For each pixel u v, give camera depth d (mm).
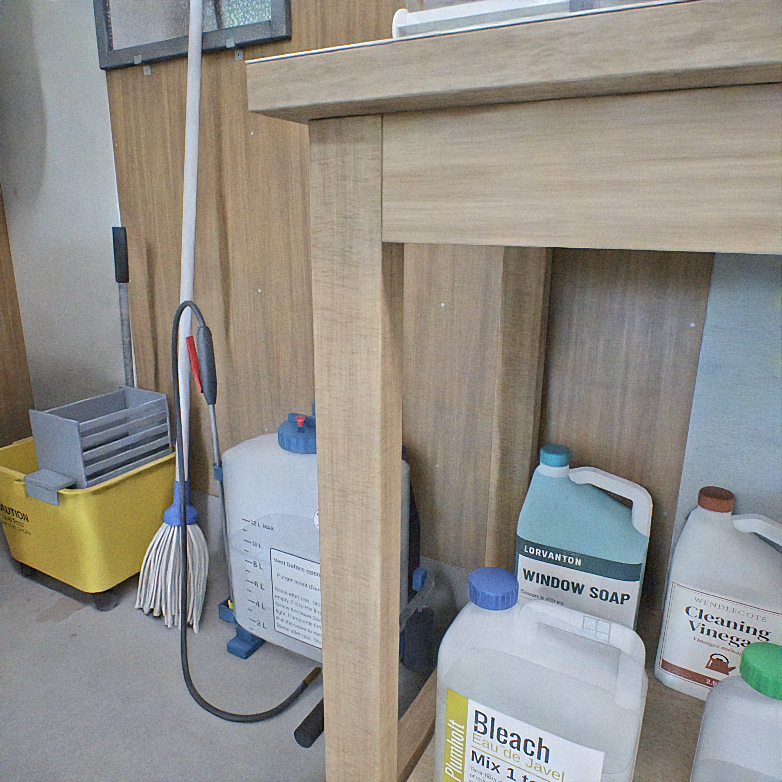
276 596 1055
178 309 1071
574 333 954
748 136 330
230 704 1024
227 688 1059
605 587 791
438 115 411
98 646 1159
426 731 750
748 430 866
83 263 1490
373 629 552
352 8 1003
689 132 343
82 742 943
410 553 1167
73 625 1218
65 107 1392
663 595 984
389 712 596
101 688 1055
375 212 452
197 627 1190
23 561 1318
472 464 1097
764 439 859
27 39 1401
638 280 890
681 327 877
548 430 1012
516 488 982
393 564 555
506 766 557
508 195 401
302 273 1178
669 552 964
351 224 464
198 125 1129
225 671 1099
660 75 310
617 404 947
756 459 870
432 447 1129
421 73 365
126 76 1279
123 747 936
